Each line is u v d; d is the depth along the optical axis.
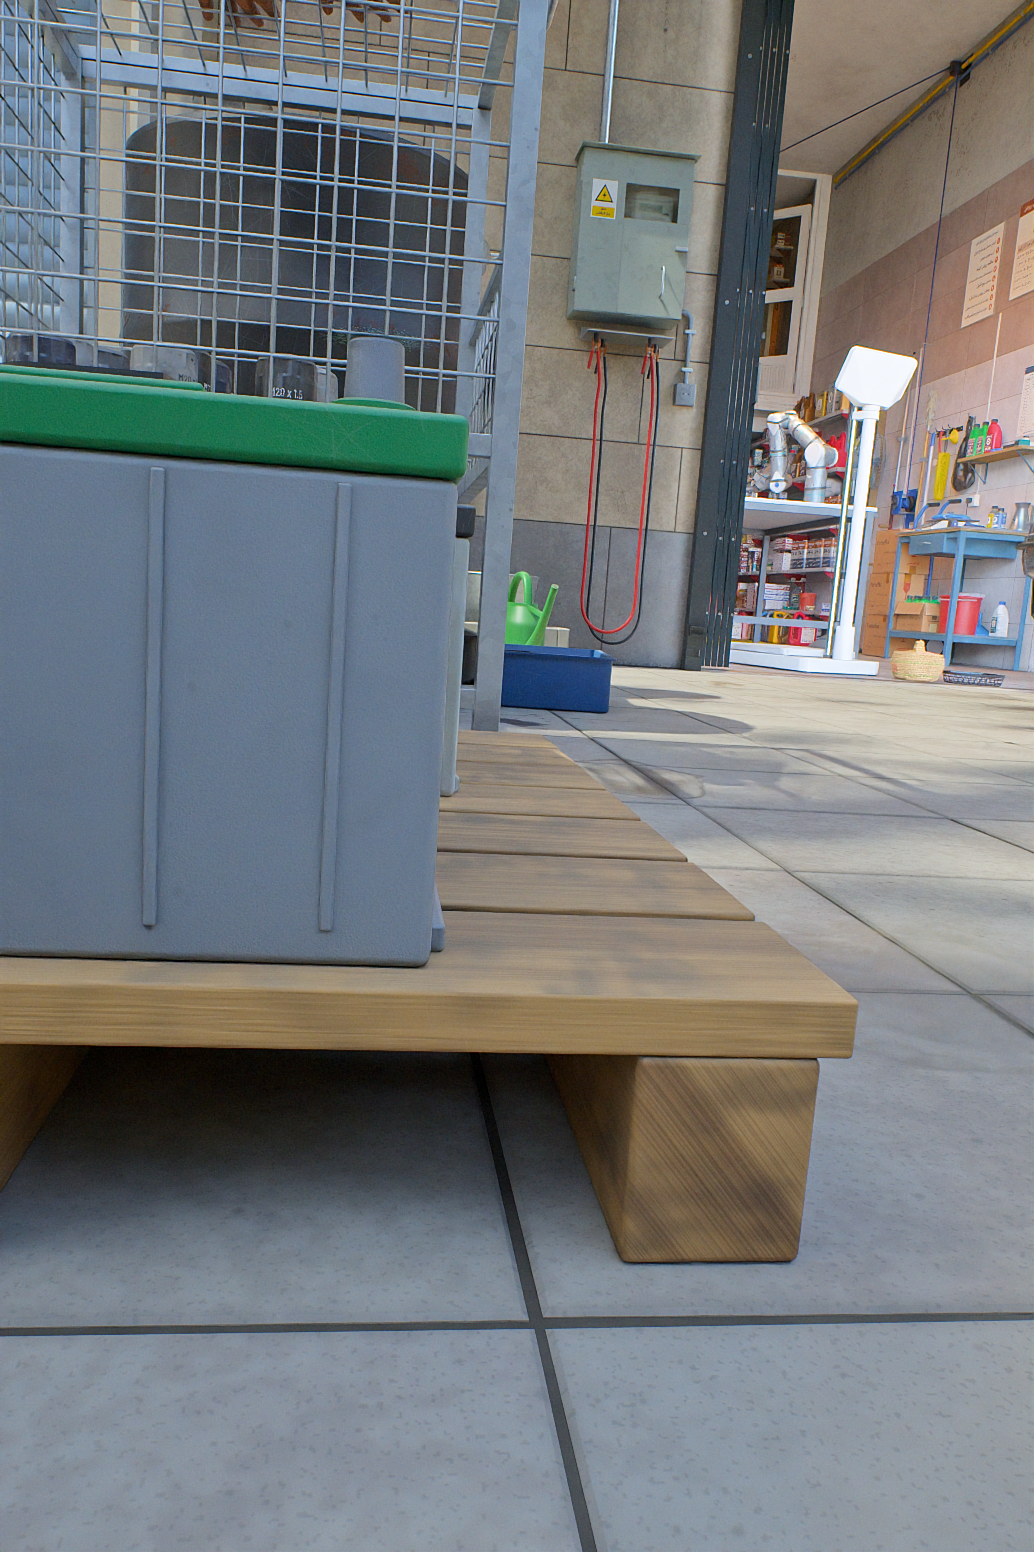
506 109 3.893
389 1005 0.340
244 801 0.343
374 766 0.346
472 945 0.388
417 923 0.356
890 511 8.694
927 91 8.781
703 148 3.993
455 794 0.684
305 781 0.344
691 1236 0.366
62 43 1.413
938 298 8.446
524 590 3.514
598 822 0.627
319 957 0.354
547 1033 0.348
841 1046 0.361
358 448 0.328
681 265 3.912
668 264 3.906
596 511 4.109
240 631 0.334
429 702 0.344
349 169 1.676
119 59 1.491
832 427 10.310
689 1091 0.357
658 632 4.262
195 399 0.320
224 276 1.686
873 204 9.665
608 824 0.623
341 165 1.671
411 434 0.329
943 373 8.315
